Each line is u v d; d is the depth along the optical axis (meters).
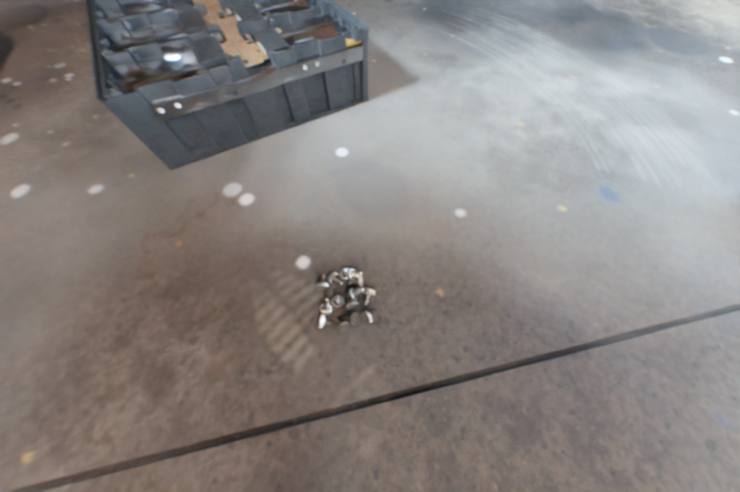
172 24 0.528
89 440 0.292
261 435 0.295
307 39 0.503
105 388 0.318
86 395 0.314
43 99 0.620
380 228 0.439
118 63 0.447
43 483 0.278
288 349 0.342
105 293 0.378
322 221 0.446
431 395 0.316
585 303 0.376
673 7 0.929
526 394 0.318
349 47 0.503
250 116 0.511
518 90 0.654
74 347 0.341
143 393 0.315
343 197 0.473
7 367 0.328
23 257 0.407
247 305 0.371
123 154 0.526
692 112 0.612
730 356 0.341
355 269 0.401
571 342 0.349
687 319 0.371
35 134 0.555
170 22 0.533
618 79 0.683
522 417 0.306
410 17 0.870
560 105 0.622
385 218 0.450
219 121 0.478
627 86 0.666
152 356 0.336
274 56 0.447
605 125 0.585
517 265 0.406
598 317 0.366
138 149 0.534
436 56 0.738
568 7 0.922
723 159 0.531
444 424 0.302
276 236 0.430
